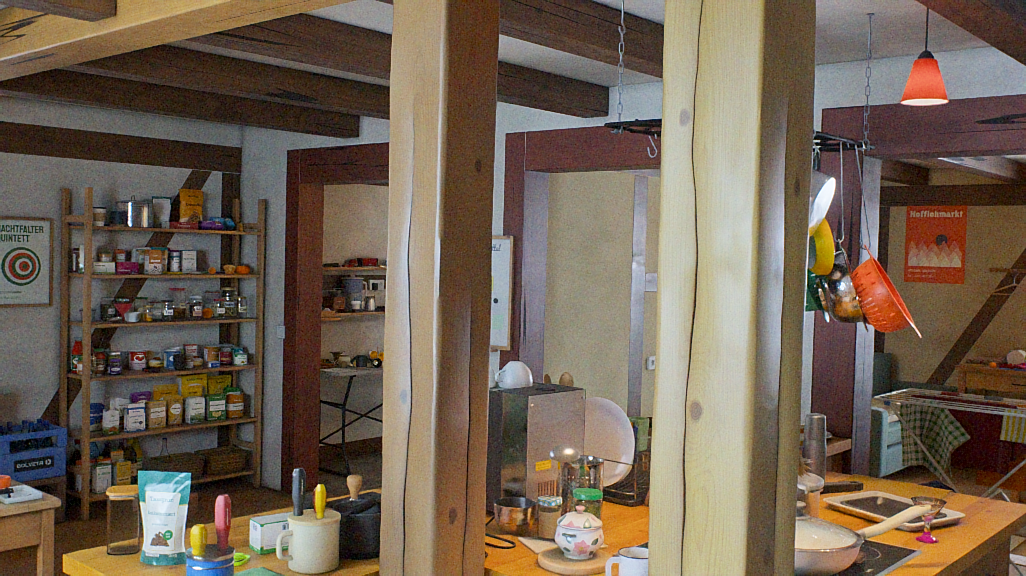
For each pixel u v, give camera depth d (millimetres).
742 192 1605
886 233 8720
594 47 3204
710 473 1648
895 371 8680
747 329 1603
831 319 4077
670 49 1691
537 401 2636
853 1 3079
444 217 2075
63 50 3277
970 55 3712
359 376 7698
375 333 7802
